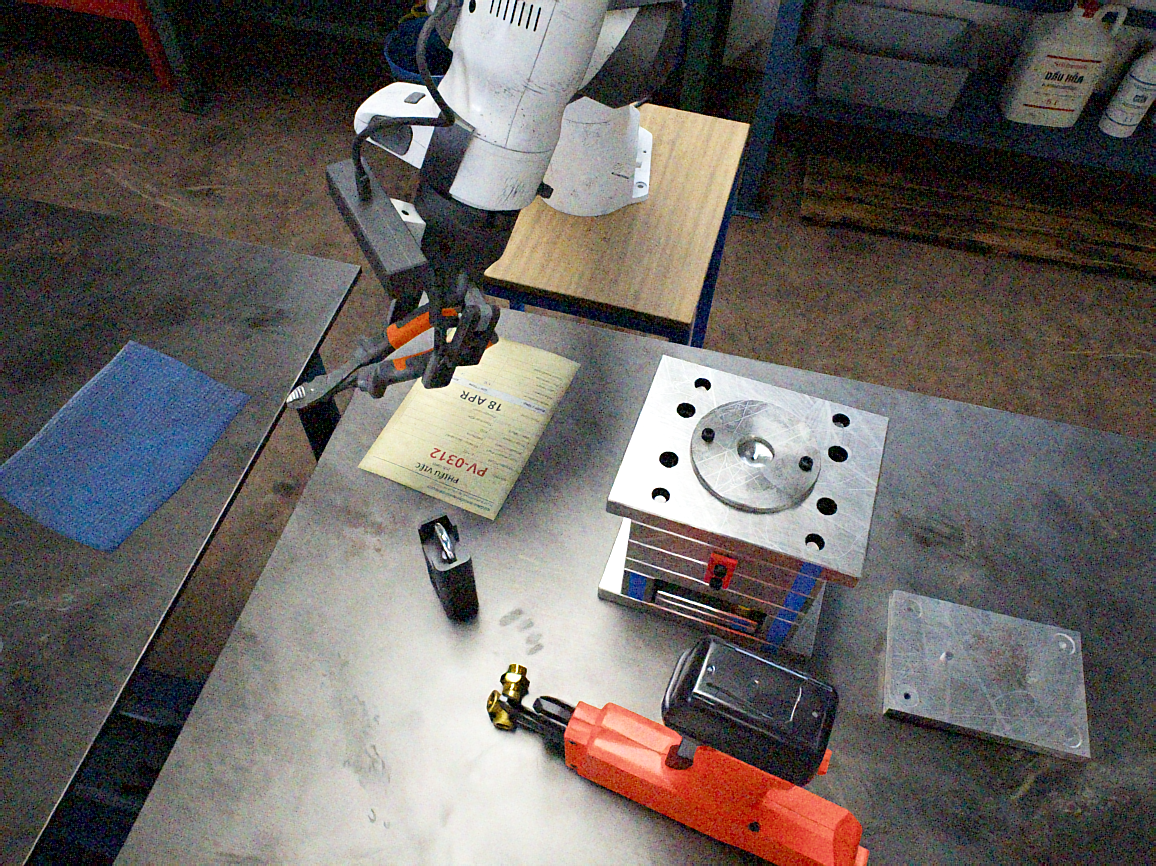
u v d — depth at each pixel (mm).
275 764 701
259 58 2625
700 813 637
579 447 885
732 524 645
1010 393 1978
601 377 938
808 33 2540
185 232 1016
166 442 848
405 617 775
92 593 758
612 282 1174
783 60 1941
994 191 2311
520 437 890
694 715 488
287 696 732
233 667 745
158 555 780
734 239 2239
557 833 678
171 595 759
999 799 703
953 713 724
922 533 841
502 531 828
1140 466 894
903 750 723
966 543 835
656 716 732
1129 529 851
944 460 891
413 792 692
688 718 496
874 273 2184
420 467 864
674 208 1263
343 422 894
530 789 696
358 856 664
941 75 2189
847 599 799
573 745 660
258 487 1774
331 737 714
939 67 2161
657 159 1325
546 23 523
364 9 2497
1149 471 891
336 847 667
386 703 731
